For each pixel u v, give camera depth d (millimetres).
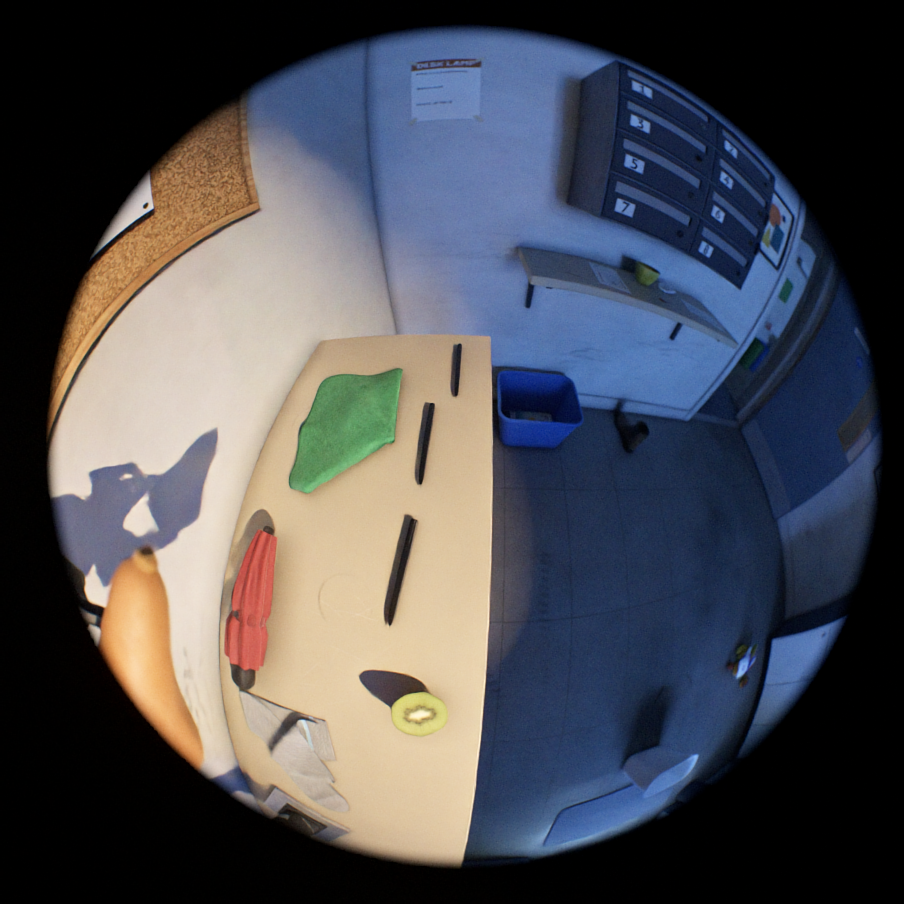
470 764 136
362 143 344
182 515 182
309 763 97
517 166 468
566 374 1263
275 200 219
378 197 568
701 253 369
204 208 94
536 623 864
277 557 267
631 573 946
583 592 922
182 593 149
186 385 187
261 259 261
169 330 137
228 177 92
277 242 279
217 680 136
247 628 175
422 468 335
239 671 140
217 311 211
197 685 91
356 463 346
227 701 120
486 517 310
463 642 231
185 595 153
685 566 926
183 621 131
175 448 177
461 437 370
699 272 604
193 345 185
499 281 870
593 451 1290
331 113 157
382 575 269
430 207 619
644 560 972
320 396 410
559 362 1200
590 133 252
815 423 528
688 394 1233
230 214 143
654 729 447
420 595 259
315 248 396
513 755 511
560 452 1285
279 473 333
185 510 189
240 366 288
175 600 132
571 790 306
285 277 339
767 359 1064
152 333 111
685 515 1075
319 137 197
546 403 1368
